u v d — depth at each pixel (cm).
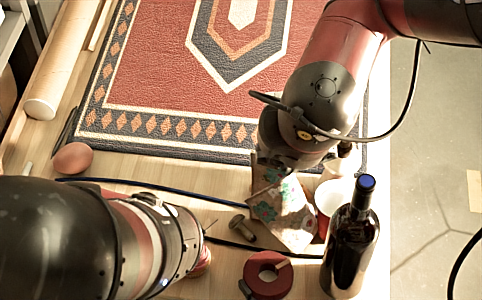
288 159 94.5
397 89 252.8
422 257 210.2
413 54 263.9
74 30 147.8
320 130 77.7
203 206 127.1
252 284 114.5
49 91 137.0
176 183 130.2
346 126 78.9
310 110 76.8
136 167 132.6
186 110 140.7
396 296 202.3
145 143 135.4
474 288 203.8
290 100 78.6
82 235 41.4
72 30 147.5
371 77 146.9
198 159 132.9
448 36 74.6
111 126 138.2
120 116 139.8
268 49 151.5
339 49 79.0
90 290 41.6
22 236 39.5
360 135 136.4
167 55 150.5
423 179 228.0
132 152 134.0
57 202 41.9
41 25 159.7
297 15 158.3
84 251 41.1
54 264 39.6
